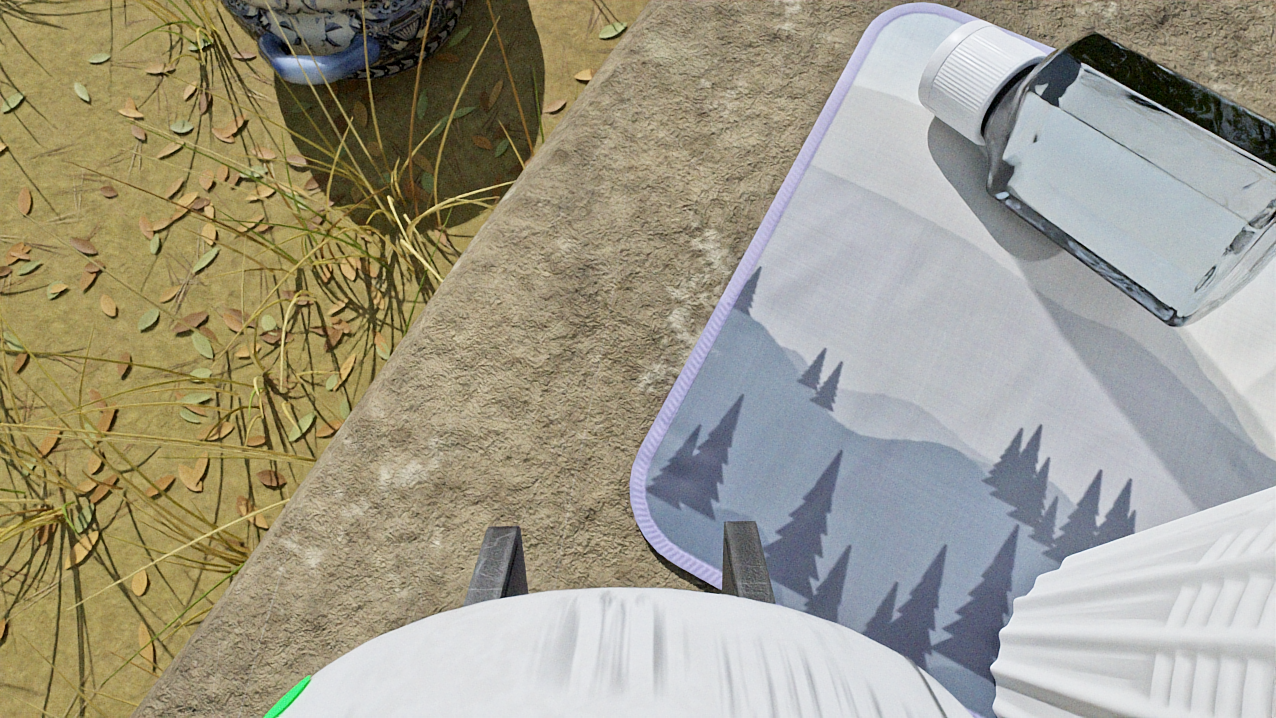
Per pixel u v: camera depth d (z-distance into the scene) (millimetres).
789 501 162
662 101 198
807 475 164
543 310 180
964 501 162
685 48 203
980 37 170
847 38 204
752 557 84
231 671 155
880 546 159
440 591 160
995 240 181
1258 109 194
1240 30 202
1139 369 170
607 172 191
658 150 193
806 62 201
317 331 943
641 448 166
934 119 192
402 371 175
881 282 178
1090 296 176
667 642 53
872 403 169
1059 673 119
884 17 203
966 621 154
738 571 81
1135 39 202
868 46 200
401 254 917
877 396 169
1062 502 161
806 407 169
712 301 180
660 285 181
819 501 162
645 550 162
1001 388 170
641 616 56
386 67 1042
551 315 179
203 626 166
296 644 157
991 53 167
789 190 186
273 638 157
